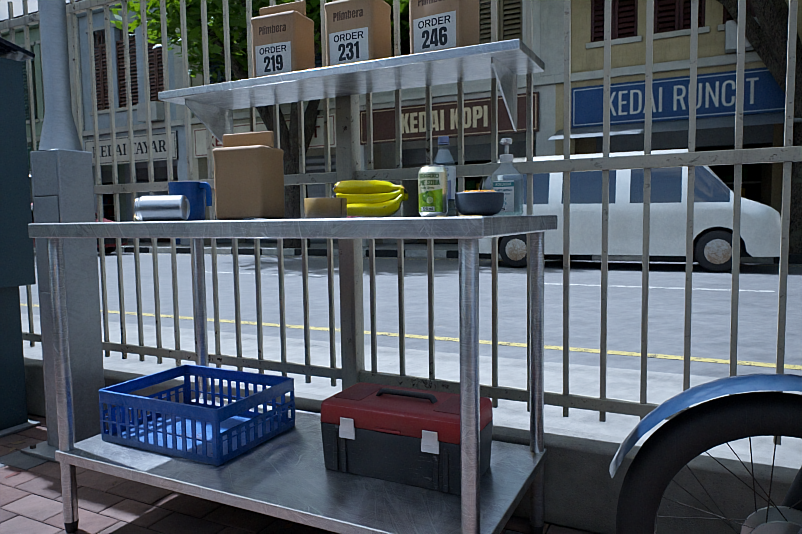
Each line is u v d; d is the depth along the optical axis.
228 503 1.412
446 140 1.601
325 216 1.369
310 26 1.858
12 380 2.567
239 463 1.583
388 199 1.551
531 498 1.643
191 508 1.842
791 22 1.419
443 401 1.501
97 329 2.340
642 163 1.581
